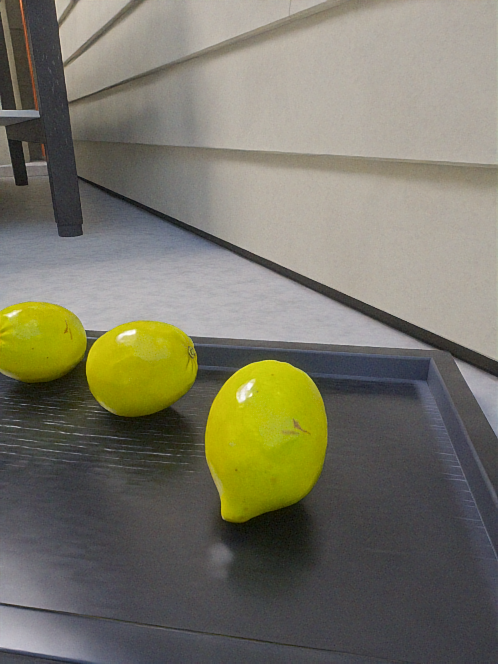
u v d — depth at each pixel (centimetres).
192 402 36.3
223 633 19.5
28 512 25.8
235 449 23.1
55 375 37.9
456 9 38.9
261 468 22.6
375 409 35.3
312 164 60.6
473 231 41.0
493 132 36.9
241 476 23.0
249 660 16.5
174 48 91.5
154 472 28.8
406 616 20.2
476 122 38.1
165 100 102.2
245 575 22.1
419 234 46.3
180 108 94.9
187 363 32.6
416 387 38.4
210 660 16.5
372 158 49.0
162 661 16.5
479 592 21.2
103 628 17.6
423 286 46.3
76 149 218.0
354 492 27.2
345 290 56.8
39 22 86.9
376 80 47.4
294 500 24.0
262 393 23.8
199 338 42.5
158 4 97.4
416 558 22.9
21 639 17.2
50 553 23.3
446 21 39.8
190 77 89.1
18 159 198.9
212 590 21.4
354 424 33.5
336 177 56.6
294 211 65.0
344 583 21.7
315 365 40.4
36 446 31.2
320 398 25.5
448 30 39.7
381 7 46.0
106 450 30.8
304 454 23.2
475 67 37.8
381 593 21.2
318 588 21.4
